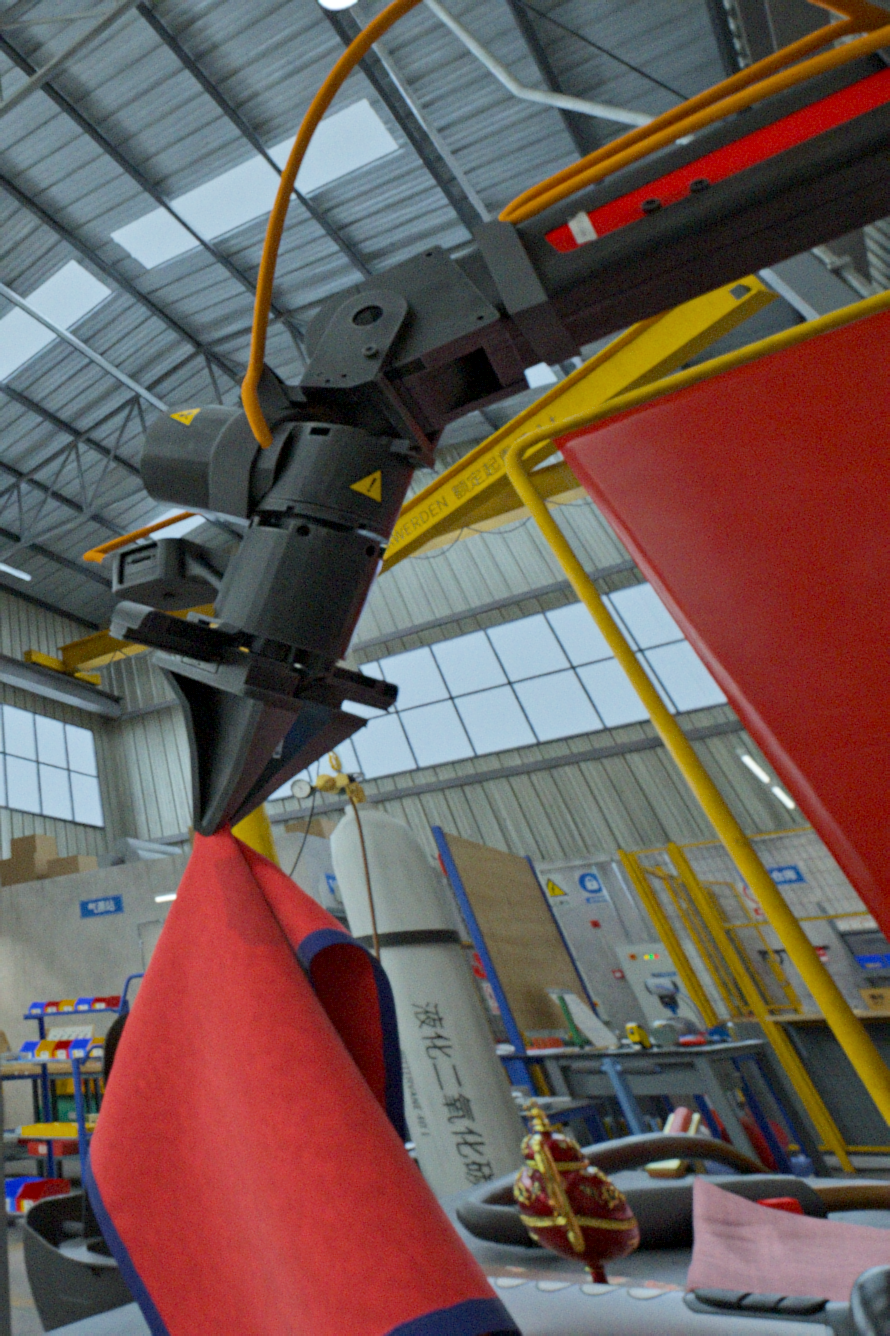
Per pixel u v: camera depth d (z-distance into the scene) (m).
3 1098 9.356
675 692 9.964
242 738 0.337
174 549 0.414
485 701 11.291
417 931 1.920
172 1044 0.321
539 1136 0.415
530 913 4.897
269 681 0.334
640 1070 2.535
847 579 1.043
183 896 0.348
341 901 8.486
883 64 0.298
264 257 0.351
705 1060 3.469
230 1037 0.295
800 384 1.170
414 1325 0.215
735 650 1.084
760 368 1.213
